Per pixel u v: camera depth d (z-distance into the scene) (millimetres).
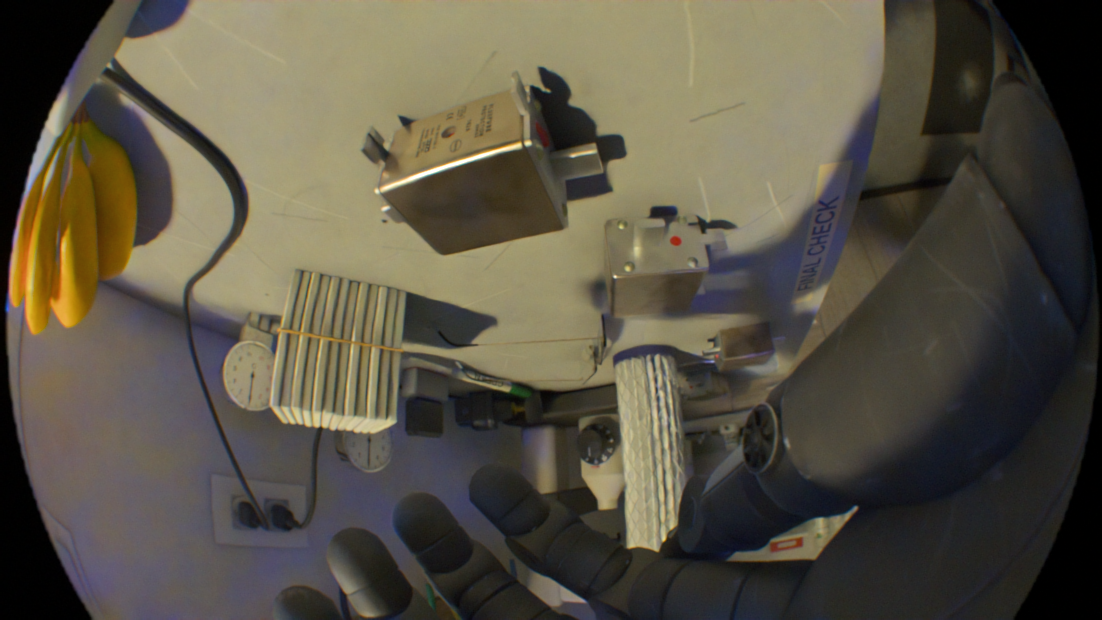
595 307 268
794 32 75
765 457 73
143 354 191
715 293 254
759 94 102
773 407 74
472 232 129
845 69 82
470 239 133
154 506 161
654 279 168
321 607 67
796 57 84
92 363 129
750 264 215
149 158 82
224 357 211
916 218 1090
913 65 611
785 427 68
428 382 398
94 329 135
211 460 239
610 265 167
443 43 86
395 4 70
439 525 129
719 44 86
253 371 227
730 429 1363
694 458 1882
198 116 79
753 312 290
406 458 475
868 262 1188
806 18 68
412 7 72
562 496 490
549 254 201
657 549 292
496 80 101
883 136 987
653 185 151
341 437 263
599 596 112
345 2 65
